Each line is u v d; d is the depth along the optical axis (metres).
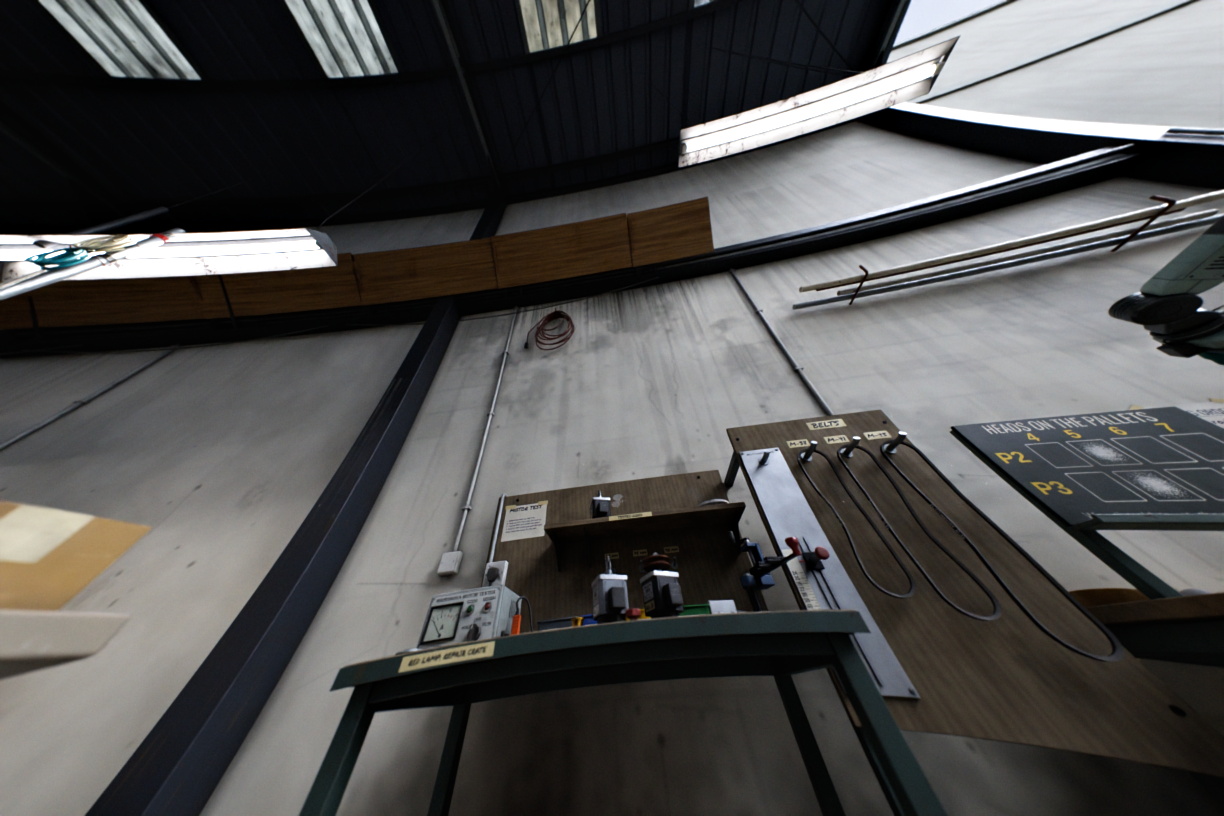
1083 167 2.495
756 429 1.287
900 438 1.110
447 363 2.390
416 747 1.083
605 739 1.018
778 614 0.652
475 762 1.038
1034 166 2.832
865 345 1.909
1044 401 1.554
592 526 1.202
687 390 1.879
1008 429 1.190
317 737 1.148
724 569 1.179
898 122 3.842
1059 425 1.183
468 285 2.733
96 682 1.388
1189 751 0.757
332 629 1.337
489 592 0.940
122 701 1.332
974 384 1.650
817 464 1.160
